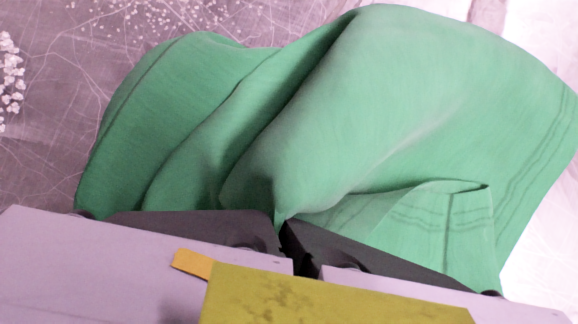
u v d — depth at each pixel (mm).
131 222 79
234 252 69
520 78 205
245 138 187
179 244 67
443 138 208
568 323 73
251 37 222
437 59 176
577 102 217
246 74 197
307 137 140
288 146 138
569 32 235
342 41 173
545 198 225
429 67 172
